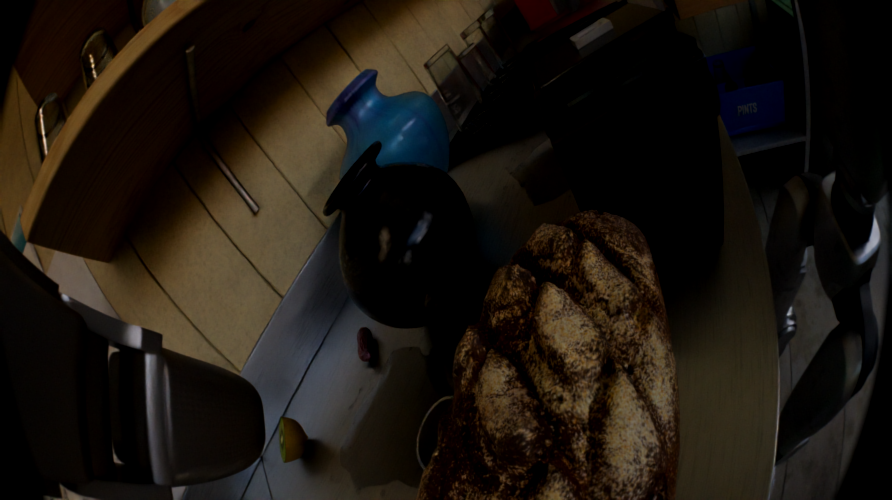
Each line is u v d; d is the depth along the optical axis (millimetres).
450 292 247
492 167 439
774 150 644
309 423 337
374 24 639
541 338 83
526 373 85
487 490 65
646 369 64
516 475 63
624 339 74
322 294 489
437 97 738
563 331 78
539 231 119
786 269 200
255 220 432
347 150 388
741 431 64
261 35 340
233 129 409
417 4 750
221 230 389
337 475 239
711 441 76
